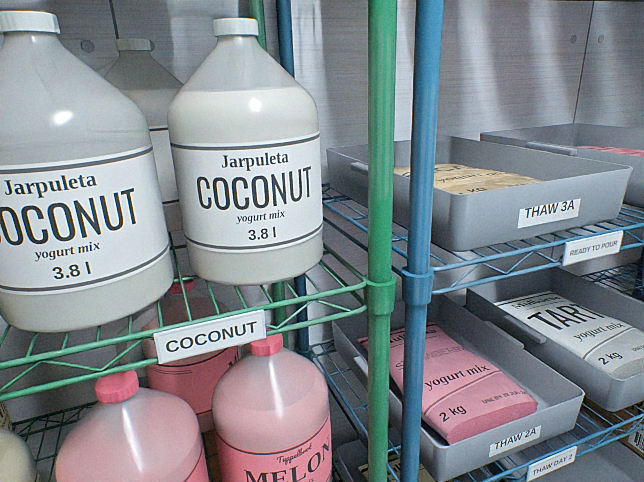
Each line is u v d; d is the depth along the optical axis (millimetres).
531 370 827
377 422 530
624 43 1112
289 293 980
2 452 498
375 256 455
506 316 957
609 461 1122
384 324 483
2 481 472
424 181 444
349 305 1052
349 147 859
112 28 705
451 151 937
